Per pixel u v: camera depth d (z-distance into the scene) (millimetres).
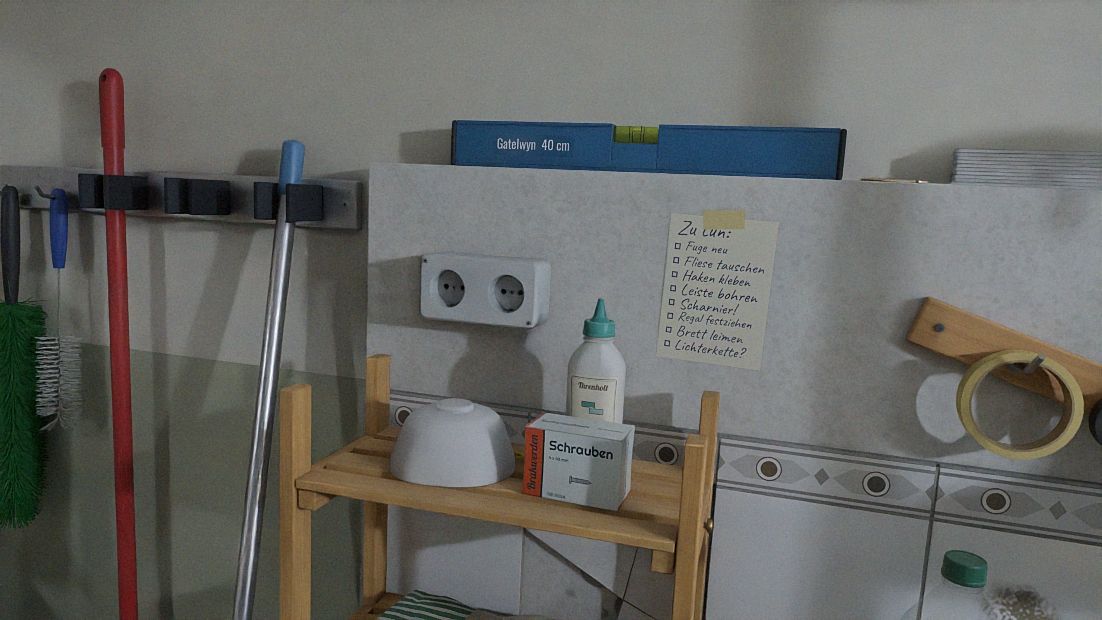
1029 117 716
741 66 785
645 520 643
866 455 729
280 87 947
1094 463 680
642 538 595
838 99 762
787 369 749
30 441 1085
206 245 1009
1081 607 690
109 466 1108
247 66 957
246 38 953
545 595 857
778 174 749
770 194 733
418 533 885
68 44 1035
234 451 1038
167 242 1027
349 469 718
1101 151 702
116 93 962
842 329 729
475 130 830
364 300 949
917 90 740
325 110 933
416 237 849
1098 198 655
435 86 887
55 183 1054
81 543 1143
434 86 887
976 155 699
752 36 778
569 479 652
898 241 705
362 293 949
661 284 775
